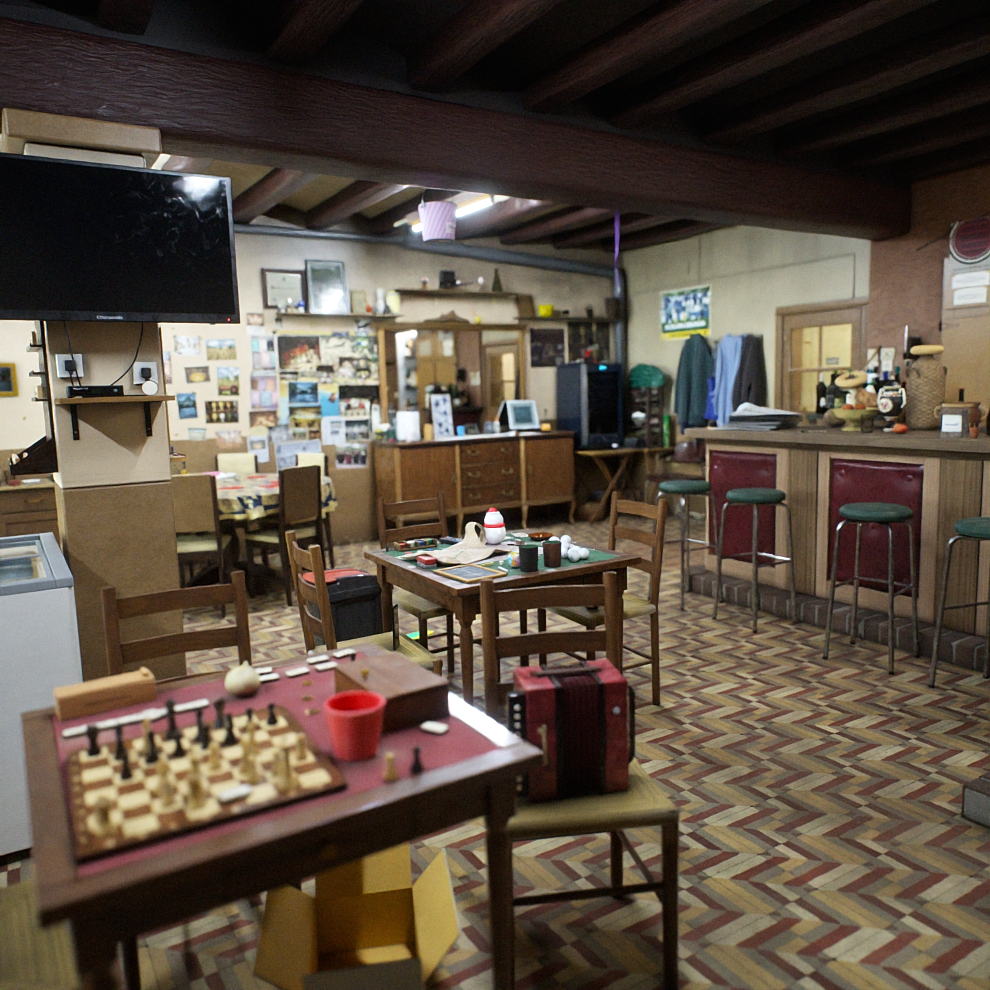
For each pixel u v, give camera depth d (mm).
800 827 2561
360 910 2037
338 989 1662
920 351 4570
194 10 3265
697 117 4790
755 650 4234
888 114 4526
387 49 3718
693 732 3270
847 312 6586
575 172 4332
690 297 8025
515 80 4099
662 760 3036
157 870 1145
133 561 3270
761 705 3521
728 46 3713
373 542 7524
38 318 2833
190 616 5194
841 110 4737
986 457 3913
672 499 8510
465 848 2495
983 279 5594
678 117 4712
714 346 7799
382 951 2031
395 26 3544
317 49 3340
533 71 3998
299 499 5390
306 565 2728
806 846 2458
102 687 1726
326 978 1626
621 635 3140
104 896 1103
